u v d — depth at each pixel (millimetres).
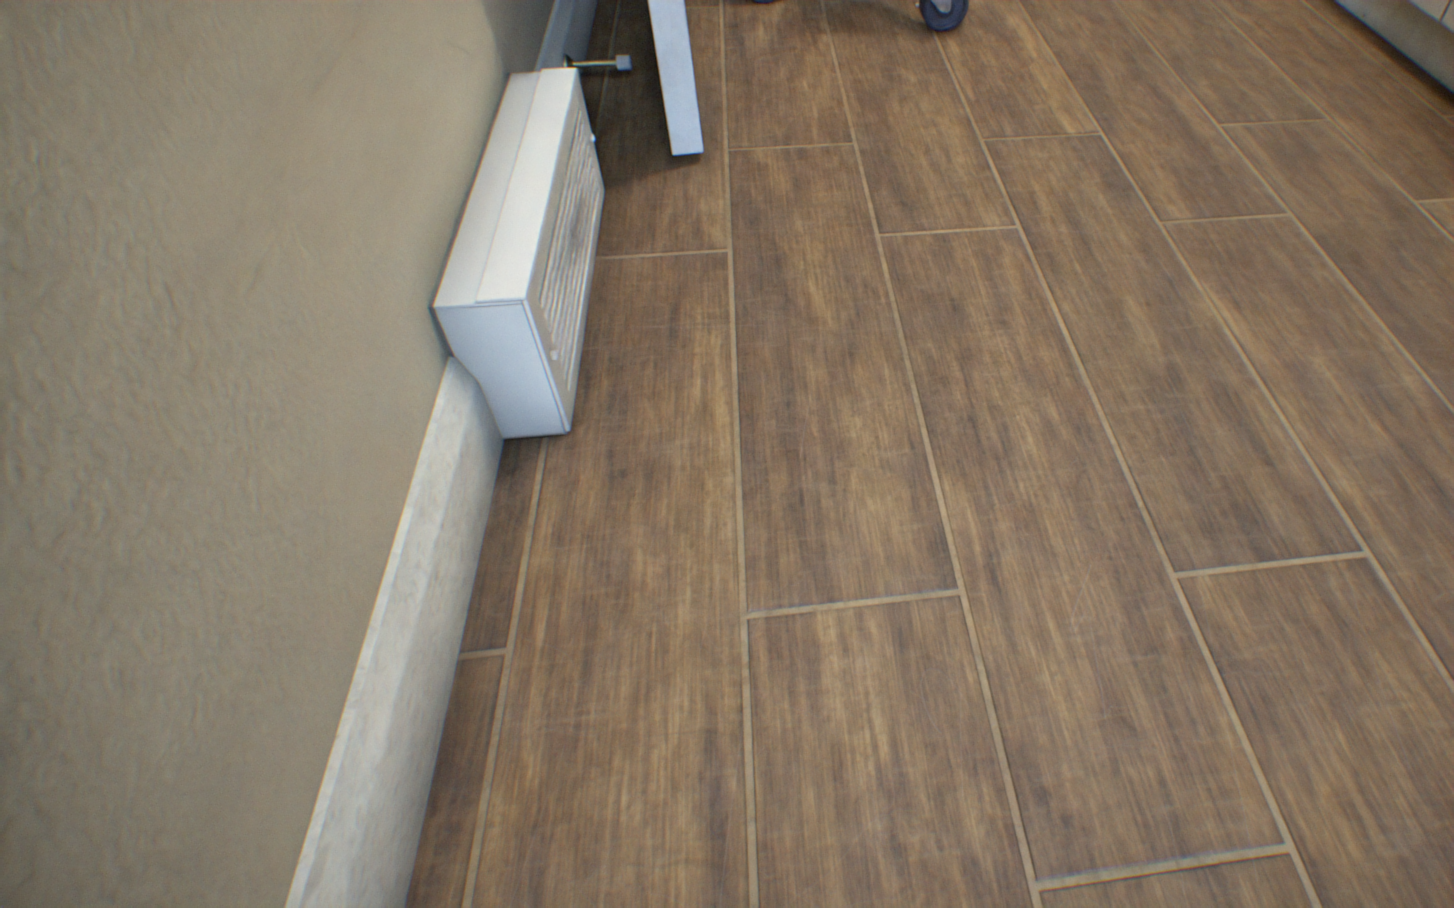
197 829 330
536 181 703
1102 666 571
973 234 910
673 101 938
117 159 317
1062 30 1277
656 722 538
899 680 561
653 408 724
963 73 1171
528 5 942
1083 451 702
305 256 441
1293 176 1007
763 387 744
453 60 687
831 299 830
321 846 403
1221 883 482
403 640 493
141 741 306
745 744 530
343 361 472
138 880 299
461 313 603
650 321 801
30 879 258
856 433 710
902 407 732
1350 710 554
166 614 323
